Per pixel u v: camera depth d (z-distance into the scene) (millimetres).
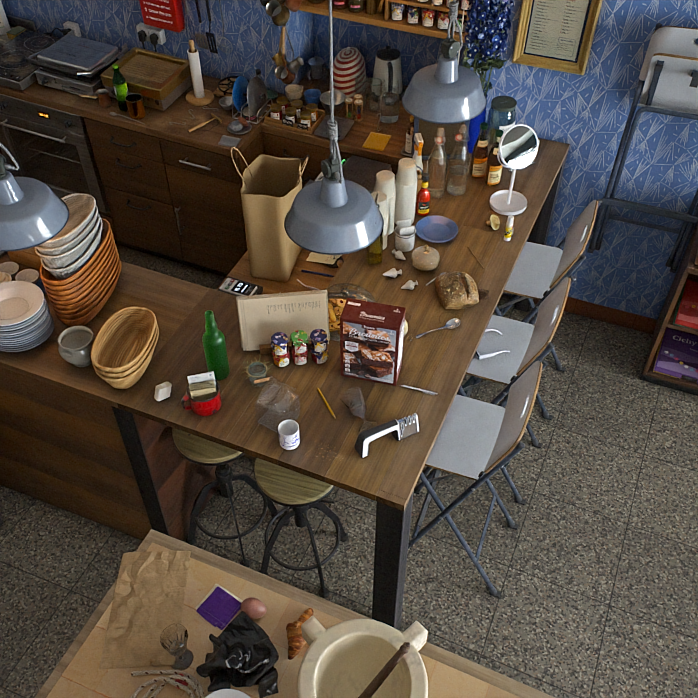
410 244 3273
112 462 3130
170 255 4639
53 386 2895
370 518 3603
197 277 4680
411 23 3729
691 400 4044
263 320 2872
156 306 3096
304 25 4190
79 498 3495
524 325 3358
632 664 3181
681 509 3633
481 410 3060
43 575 3444
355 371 2816
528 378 2875
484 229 3390
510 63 3650
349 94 4166
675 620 3298
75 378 2856
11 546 3537
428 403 2767
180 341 2972
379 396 2789
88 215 2838
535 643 3231
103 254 2986
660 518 3603
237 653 2384
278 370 2873
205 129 4023
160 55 4246
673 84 3339
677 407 4015
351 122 4026
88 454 3165
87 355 2820
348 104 4170
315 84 4301
